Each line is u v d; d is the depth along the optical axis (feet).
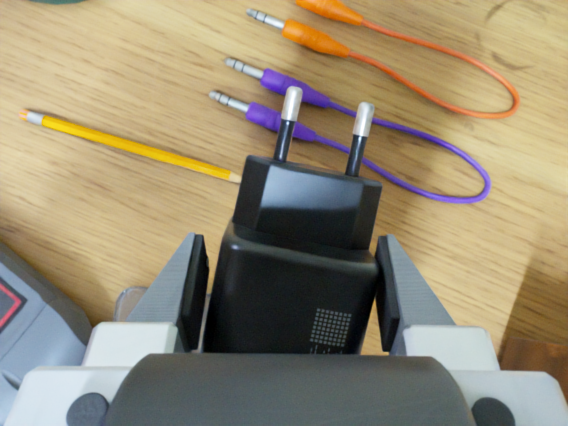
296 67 1.260
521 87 1.291
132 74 1.229
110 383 0.264
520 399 0.259
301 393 0.201
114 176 1.187
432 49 1.291
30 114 1.173
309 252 0.380
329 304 0.378
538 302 1.206
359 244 0.424
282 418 0.191
